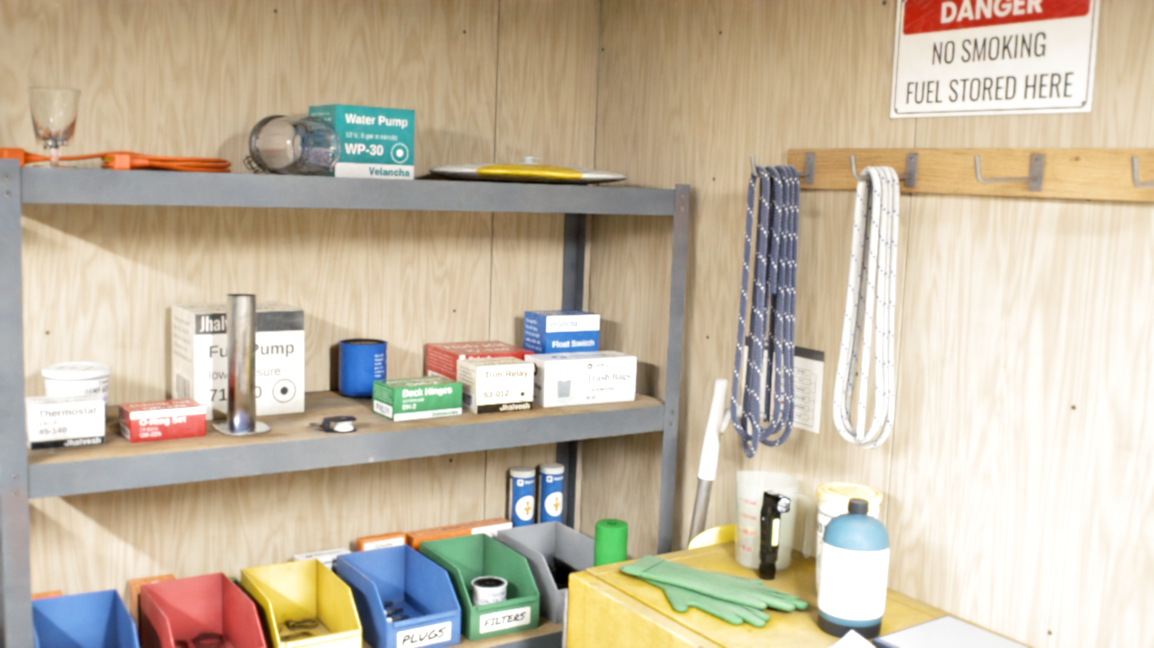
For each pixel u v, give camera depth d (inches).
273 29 83.46
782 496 72.96
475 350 89.96
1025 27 63.18
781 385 81.33
